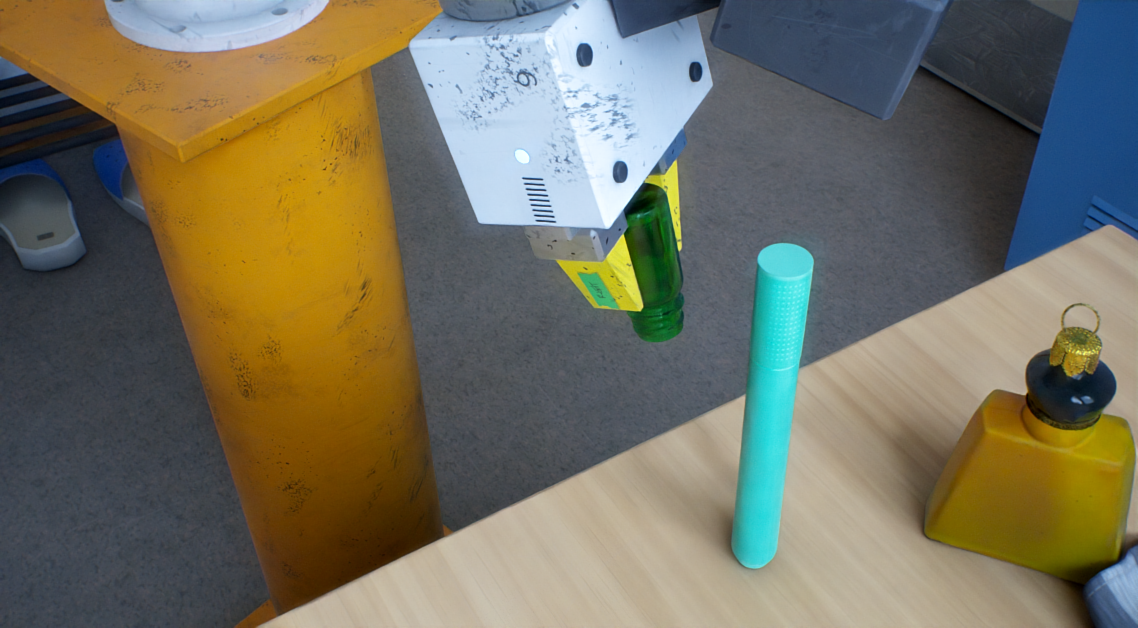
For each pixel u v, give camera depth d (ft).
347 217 2.466
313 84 2.109
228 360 2.634
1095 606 1.227
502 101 1.037
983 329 1.598
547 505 1.393
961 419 1.477
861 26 0.863
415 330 5.353
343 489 2.907
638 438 4.825
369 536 3.047
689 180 6.161
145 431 4.937
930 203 5.950
